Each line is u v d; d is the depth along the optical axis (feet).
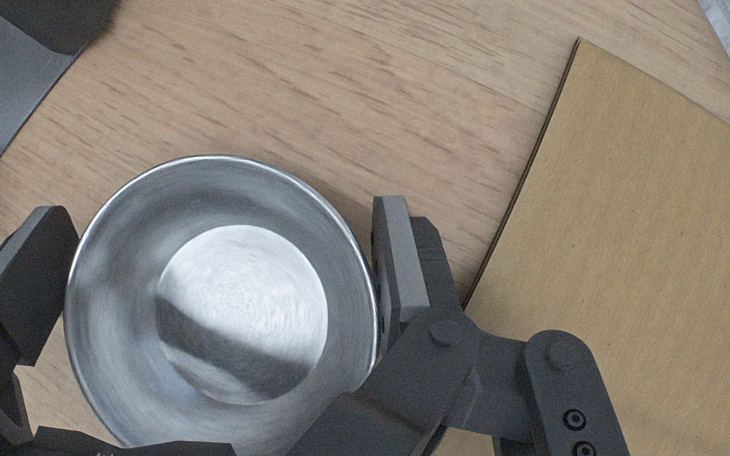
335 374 0.364
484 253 0.388
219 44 0.438
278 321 0.394
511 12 0.415
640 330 0.340
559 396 0.193
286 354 0.389
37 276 0.300
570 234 0.356
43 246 0.310
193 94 0.433
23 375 0.413
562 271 0.353
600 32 0.404
